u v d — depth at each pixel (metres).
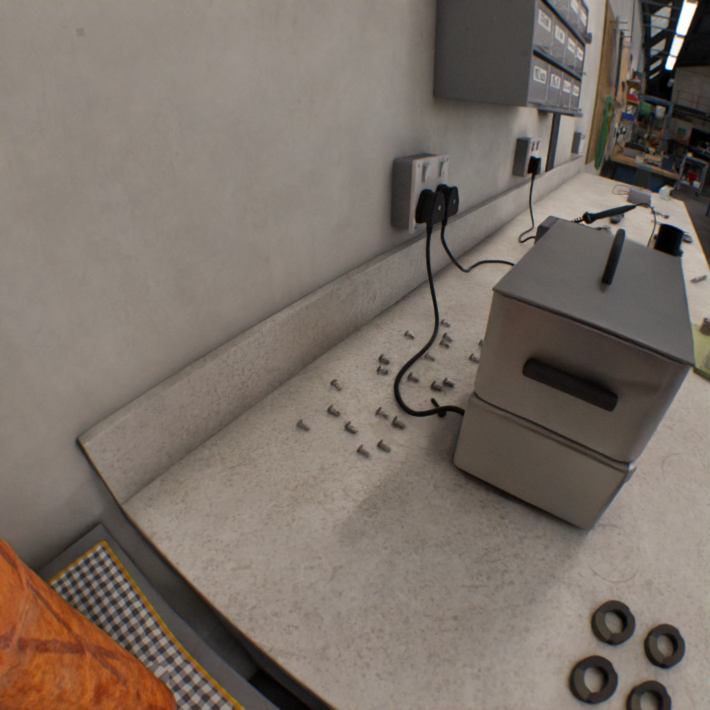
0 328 0.263
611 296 0.306
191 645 0.296
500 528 0.390
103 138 0.274
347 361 0.616
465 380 0.579
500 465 0.394
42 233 0.266
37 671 0.115
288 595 0.339
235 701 0.260
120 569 0.346
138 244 0.343
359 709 0.260
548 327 0.294
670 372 0.245
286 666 0.287
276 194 0.456
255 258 0.470
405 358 0.621
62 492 0.358
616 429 0.294
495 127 0.900
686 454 0.448
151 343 0.397
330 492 0.432
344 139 0.507
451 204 0.671
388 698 0.266
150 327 0.389
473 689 0.267
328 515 0.409
